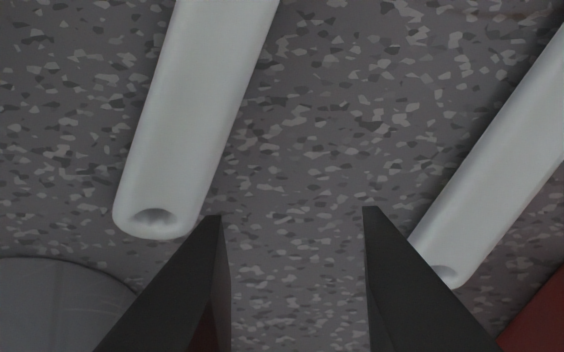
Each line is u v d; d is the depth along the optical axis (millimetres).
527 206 283
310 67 240
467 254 287
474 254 286
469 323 106
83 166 271
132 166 257
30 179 276
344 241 297
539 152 249
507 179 258
